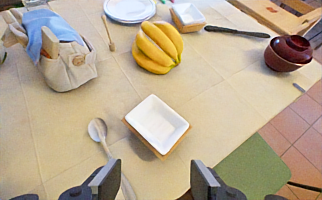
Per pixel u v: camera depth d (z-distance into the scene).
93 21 0.527
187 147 0.325
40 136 0.314
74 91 0.376
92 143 0.314
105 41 0.479
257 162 0.603
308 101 1.365
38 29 0.320
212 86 0.417
